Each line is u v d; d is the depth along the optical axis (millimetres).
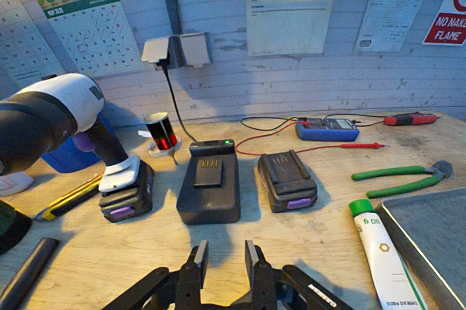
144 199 250
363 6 311
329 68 408
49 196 304
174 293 86
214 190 231
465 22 314
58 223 251
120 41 349
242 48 376
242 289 170
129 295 69
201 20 333
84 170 367
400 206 225
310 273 176
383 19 324
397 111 497
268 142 398
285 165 272
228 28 345
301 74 420
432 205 221
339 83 436
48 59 361
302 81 434
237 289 171
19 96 113
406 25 329
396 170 272
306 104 483
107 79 411
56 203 268
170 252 208
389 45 361
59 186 327
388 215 194
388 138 375
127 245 218
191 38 318
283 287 88
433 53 369
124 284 178
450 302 123
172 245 216
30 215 267
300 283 81
